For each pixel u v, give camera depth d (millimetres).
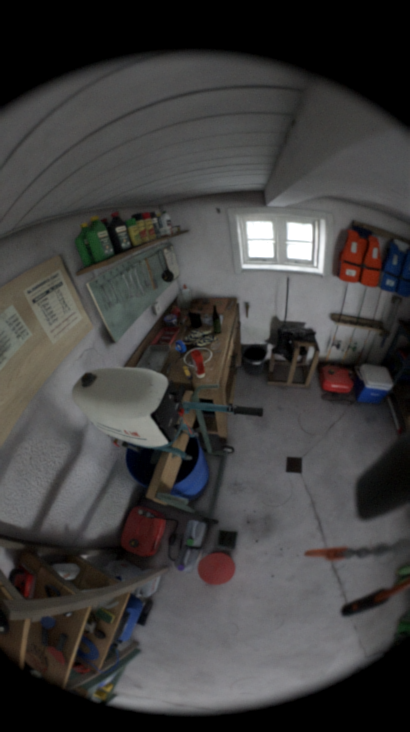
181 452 808
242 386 2120
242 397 2018
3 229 282
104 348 1020
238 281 1681
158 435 653
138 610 622
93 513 927
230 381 1937
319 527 992
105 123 80
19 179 117
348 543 800
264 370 2221
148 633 542
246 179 643
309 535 975
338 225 935
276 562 902
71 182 265
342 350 1693
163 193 819
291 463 1431
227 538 1123
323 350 1922
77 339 802
